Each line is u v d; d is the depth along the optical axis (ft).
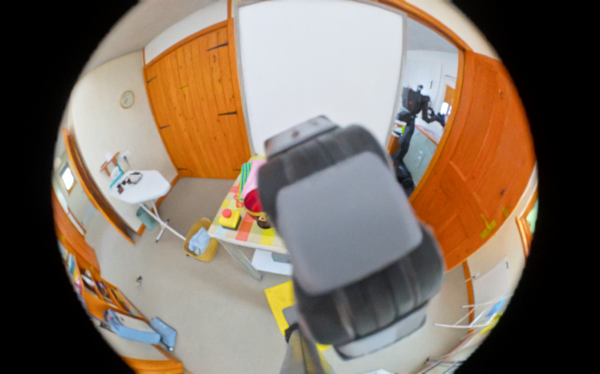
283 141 0.281
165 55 2.736
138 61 2.248
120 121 2.767
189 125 5.071
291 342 0.515
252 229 1.881
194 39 2.615
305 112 2.427
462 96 1.499
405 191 6.282
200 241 3.889
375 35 1.245
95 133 1.558
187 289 3.262
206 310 2.901
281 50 1.705
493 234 0.851
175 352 1.421
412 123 4.791
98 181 2.096
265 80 2.093
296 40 1.563
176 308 2.676
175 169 6.886
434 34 1.690
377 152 0.178
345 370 1.637
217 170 6.710
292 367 0.193
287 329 0.947
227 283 3.637
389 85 1.788
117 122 2.616
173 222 5.114
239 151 5.860
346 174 0.172
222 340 2.296
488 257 1.602
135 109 3.403
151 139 4.879
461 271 2.788
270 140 0.342
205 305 3.012
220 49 3.050
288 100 2.312
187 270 3.742
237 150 5.833
